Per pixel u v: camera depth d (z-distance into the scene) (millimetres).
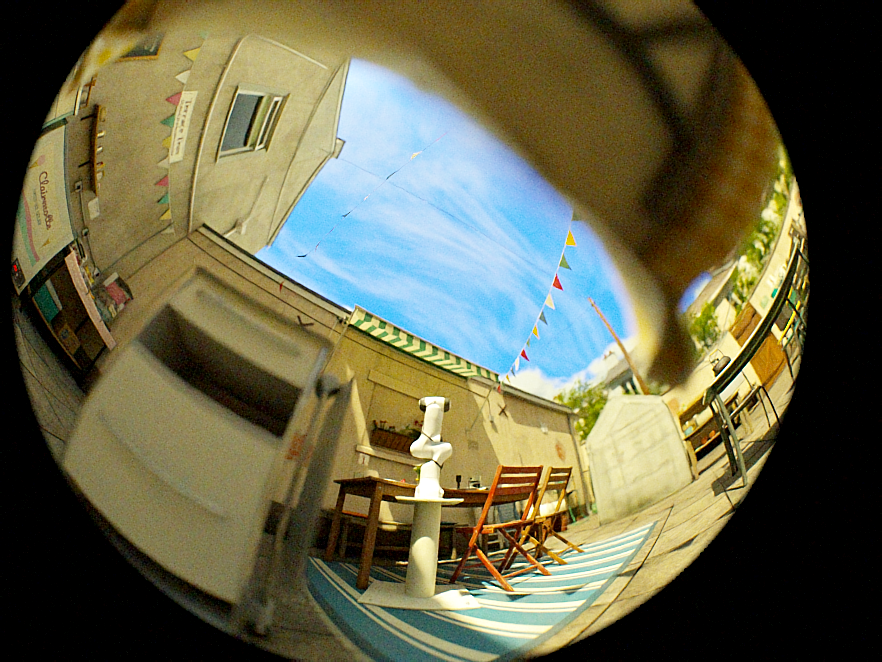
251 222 4667
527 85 120
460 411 3346
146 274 1829
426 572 528
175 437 215
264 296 2927
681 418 2044
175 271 2192
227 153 2680
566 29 82
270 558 196
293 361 483
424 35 107
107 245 1083
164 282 1989
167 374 280
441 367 3734
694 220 119
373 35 108
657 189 126
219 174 2721
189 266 2394
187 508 134
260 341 470
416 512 853
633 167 133
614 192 150
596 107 115
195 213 2616
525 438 3524
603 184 149
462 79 125
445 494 1143
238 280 2816
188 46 751
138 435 158
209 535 120
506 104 131
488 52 110
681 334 129
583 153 140
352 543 1190
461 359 3059
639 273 168
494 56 111
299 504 418
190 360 532
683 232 133
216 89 1580
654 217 140
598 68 94
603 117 118
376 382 2981
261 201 4608
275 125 3306
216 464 234
